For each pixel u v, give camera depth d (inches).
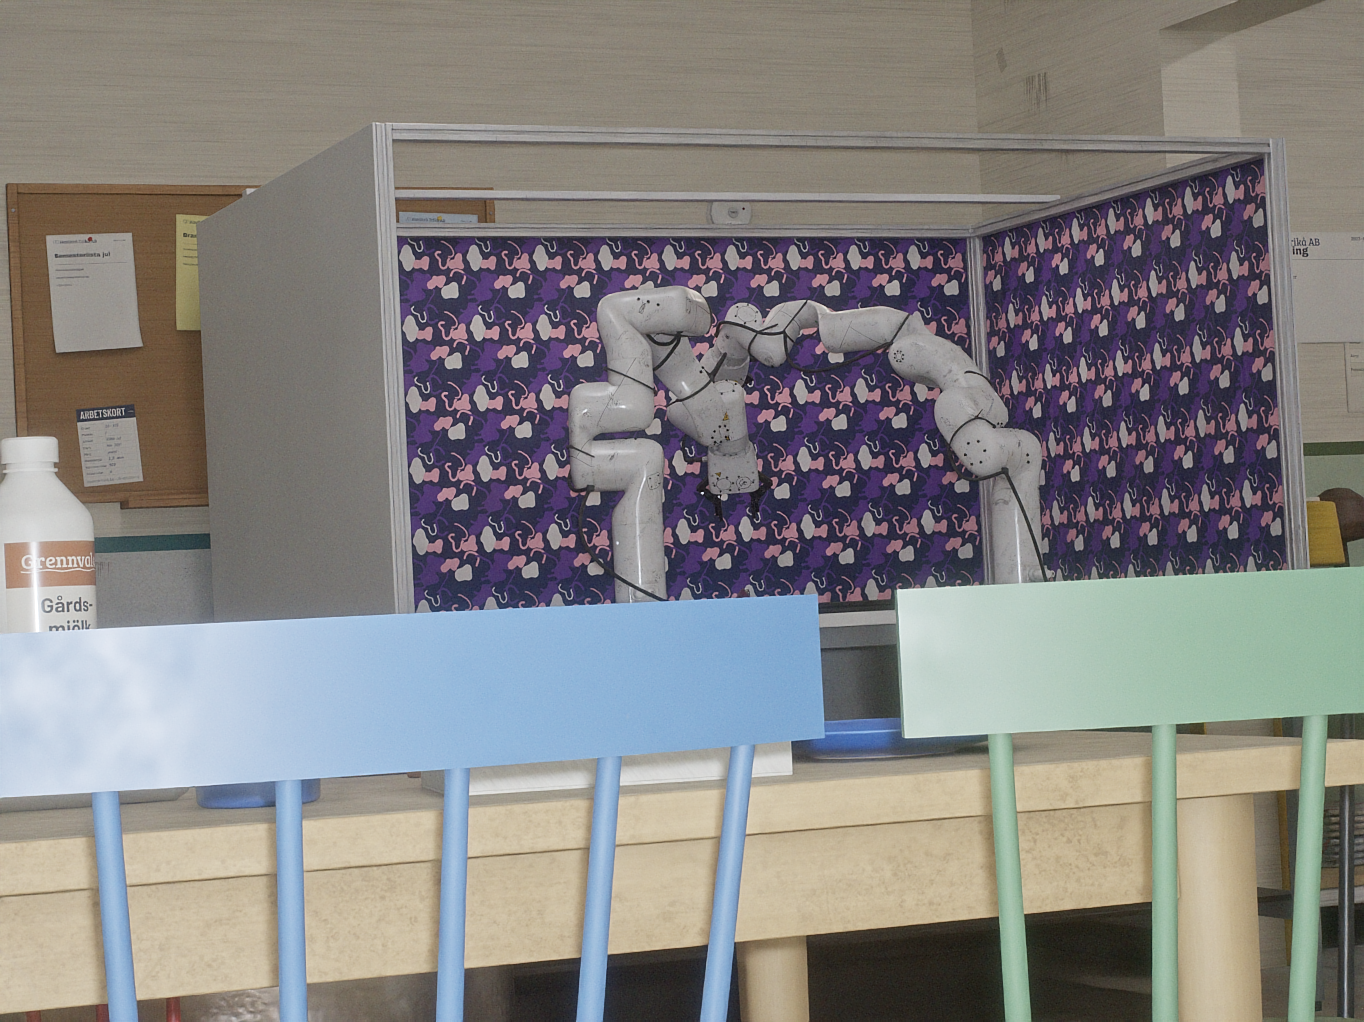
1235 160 244.41
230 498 250.53
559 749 54.33
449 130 213.41
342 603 221.70
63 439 260.28
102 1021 111.30
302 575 231.29
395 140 212.03
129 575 262.33
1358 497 305.53
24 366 259.01
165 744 51.69
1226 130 268.93
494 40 278.04
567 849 72.05
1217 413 250.17
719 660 56.45
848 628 223.76
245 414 245.21
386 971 70.16
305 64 270.87
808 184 289.83
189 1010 164.03
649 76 283.92
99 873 51.97
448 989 54.20
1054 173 284.05
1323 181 312.99
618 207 282.02
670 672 55.76
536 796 70.89
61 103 262.12
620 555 219.58
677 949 221.89
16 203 259.41
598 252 272.24
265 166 268.96
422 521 264.57
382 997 166.60
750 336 246.01
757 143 222.45
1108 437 266.23
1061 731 90.76
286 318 233.00
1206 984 78.14
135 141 264.49
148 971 68.00
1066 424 272.84
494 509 267.20
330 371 222.54
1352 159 314.54
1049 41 284.08
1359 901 276.71
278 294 234.87
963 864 76.17
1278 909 240.97
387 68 273.87
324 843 66.93
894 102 293.91
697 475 274.88
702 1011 57.61
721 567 275.34
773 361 246.09
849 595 280.18
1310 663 57.26
